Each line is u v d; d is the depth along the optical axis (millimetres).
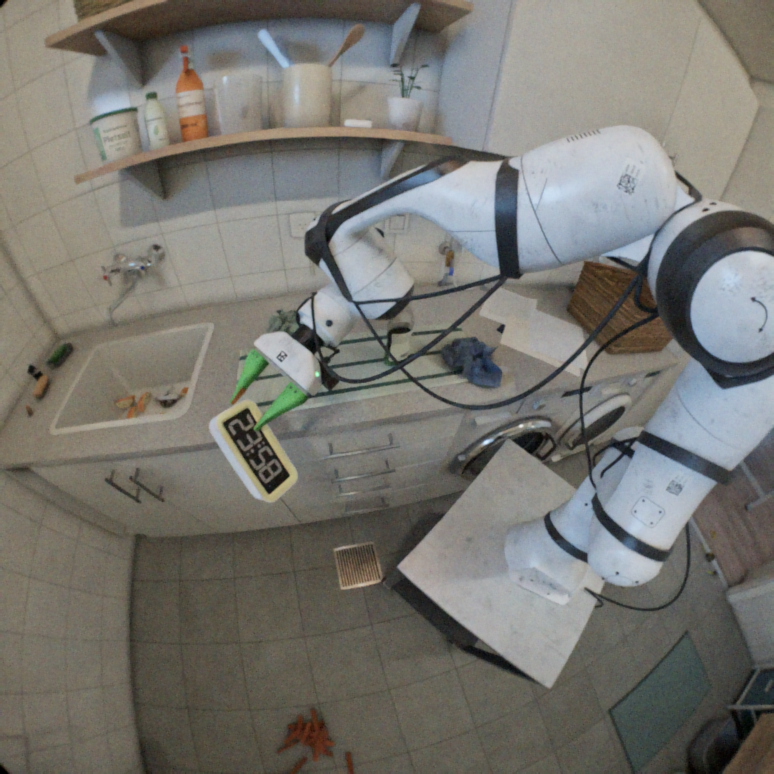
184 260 758
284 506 972
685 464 193
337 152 676
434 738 663
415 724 705
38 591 381
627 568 235
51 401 528
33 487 498
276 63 438
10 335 463
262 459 406
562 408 1029
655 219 142
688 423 194
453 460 1083
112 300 733
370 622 997
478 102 459
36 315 582
